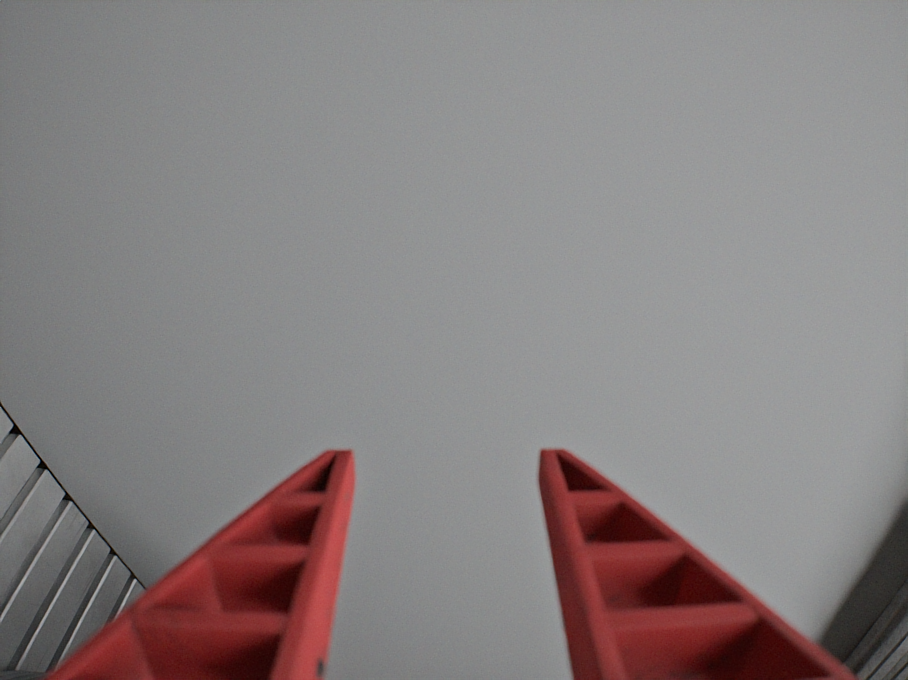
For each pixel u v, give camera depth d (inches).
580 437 12.27
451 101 8.43
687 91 7.81
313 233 10.19
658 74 7.74
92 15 8.23
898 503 12.14
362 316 11.16
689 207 8.86
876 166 7.93
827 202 8.41
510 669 20.02
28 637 15.89
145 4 8.05
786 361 10.30
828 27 6.94
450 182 9.23
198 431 14.21
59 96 9.16
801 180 8.28
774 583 14.61
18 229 11.12
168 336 12.32
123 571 19.91
